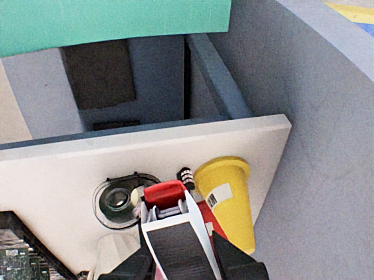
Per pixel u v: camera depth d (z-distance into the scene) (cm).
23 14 37.2
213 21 45.6
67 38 42.0
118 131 43.8
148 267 18.2
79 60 89.6
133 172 39.5
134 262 17.4
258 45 51.7
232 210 37.3
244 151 41.3
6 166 33.7
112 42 88.1
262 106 54.3
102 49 88.9
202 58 58.7
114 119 111.0
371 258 26.8
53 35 41.0
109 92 100.9
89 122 109.3
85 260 56.9
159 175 41.1
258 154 42.5
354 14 63.1
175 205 21.1
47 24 39.5
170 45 94.5
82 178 38.3
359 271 28.9
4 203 38.8
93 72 93.9
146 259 18.0
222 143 39.1
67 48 85.5
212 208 39.7
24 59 84.7
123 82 99.4
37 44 41.2
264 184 48.8
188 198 18.5
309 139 39.4
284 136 41.0
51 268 51.4
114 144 36.3
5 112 122.9
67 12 39.1
